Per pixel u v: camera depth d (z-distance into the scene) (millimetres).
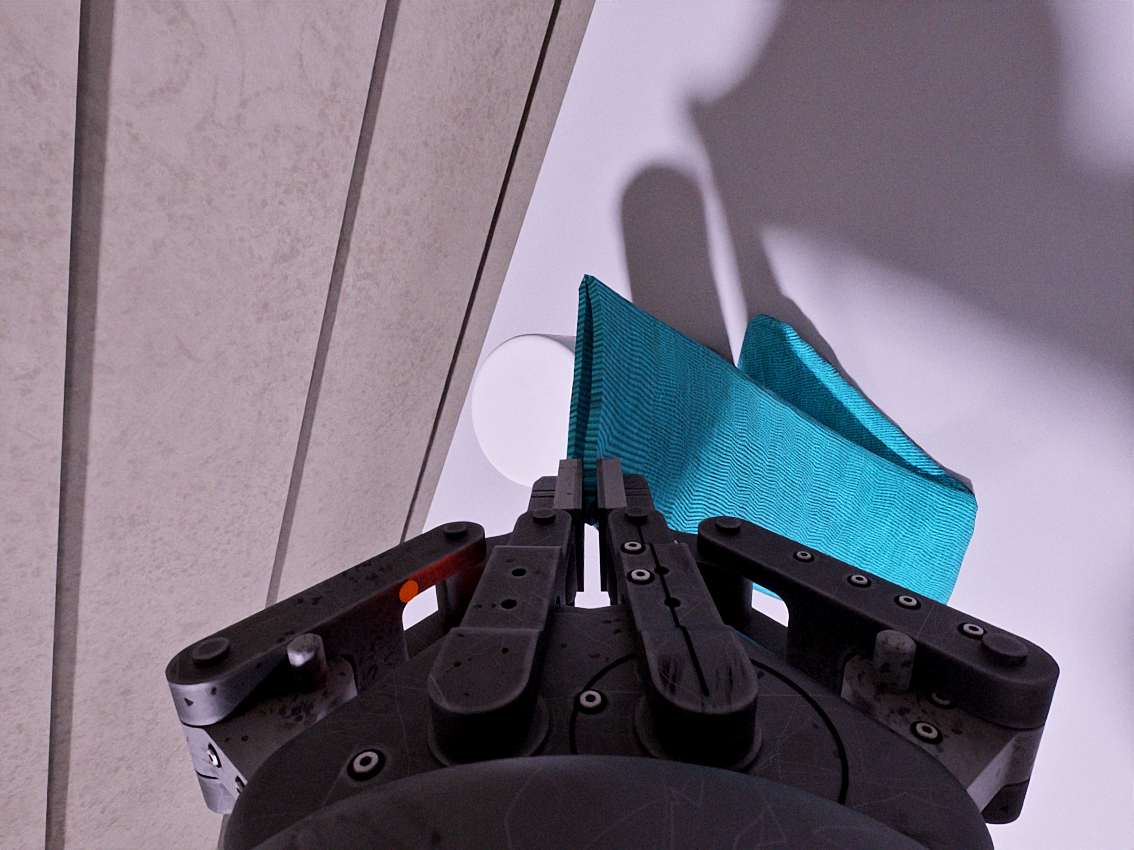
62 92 263
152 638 445
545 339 215
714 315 365
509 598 88
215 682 81
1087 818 294
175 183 318
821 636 96
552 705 75
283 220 372
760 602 371
